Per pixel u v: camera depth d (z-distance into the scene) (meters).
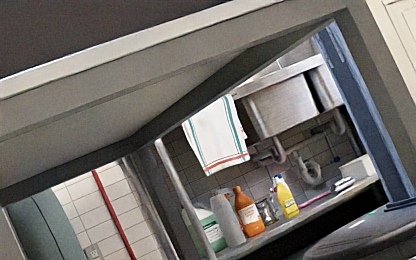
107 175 3.957
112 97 1.197
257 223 3.742
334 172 4.466
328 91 3.946
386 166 2.135
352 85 2.136
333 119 4.549
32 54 1.117
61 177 2.306
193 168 4.143
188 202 3.496
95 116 1.677
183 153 4.143
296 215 3.779
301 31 1.525
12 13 1.120
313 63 3.891
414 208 2.013
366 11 1.403
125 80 1.182
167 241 3.908
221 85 1.854
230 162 3.495
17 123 1.100
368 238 1.898
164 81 1.635
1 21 1.110
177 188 3.501
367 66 1.399
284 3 1.334
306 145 4.341
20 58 1.108
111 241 3.883
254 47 1.682
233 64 1.777
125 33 1.183
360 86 2.108
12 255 1.052
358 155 4.466
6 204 2.222
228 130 3.565
